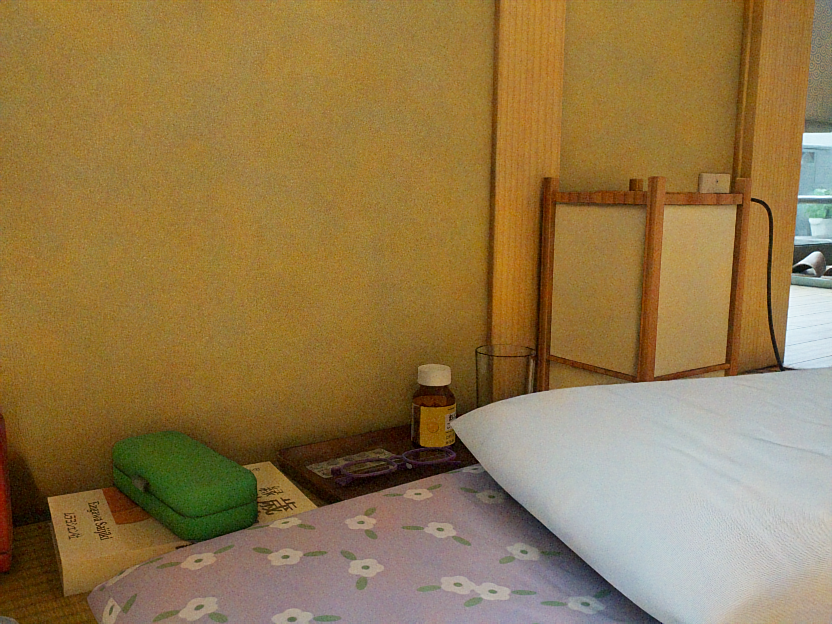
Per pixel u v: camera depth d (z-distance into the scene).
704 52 1.137
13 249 0.660
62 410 0.700
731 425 0.463
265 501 0.663
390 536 0.496
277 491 0.685
